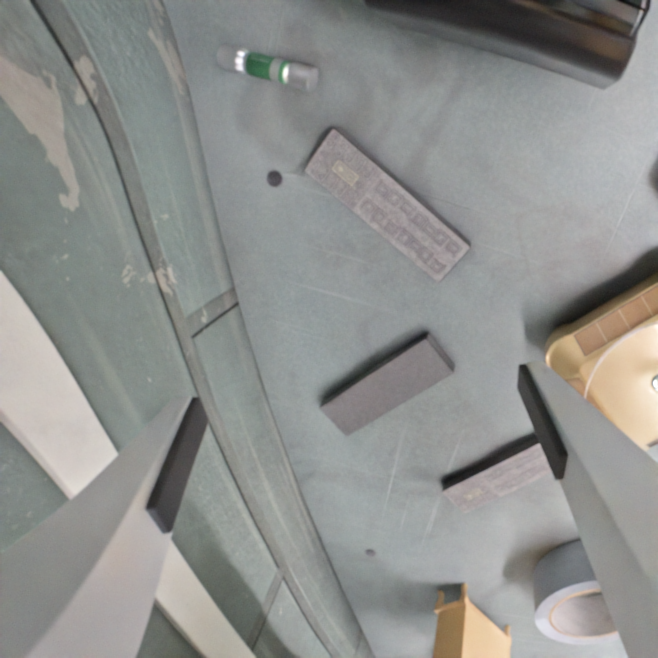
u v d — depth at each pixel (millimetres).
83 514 61
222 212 246
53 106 148
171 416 85
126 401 182
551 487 365
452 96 226
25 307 135
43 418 141
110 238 172
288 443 334
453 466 350
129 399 184
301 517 360
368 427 329
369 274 272
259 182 240
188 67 205
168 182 205
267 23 199
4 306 130
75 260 156
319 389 311
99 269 167
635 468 84
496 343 300
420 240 254
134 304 187
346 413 310
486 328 294
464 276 276
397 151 238
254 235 255
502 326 294
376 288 277
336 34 205
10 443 134
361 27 205
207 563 233
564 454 91
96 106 162
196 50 202
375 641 483
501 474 342
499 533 391
